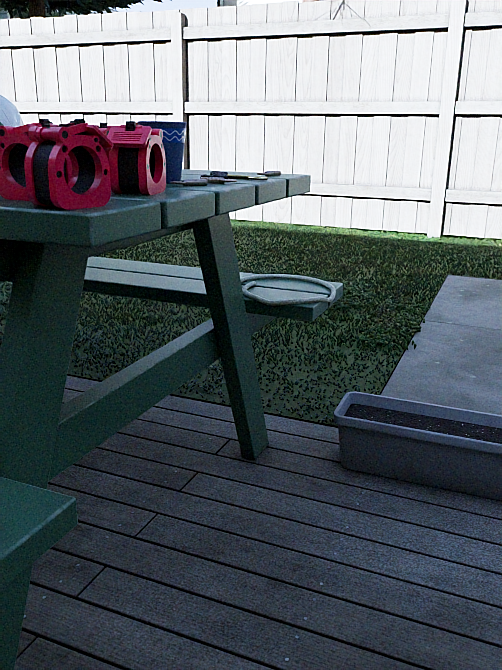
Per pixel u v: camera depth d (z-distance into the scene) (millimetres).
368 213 5221
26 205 674
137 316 2799
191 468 1550
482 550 1263
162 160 834
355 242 4714
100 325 2602
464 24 4533
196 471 1542
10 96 6287
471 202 4846
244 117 5420
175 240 4751
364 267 3907
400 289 3321
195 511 1376
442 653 1011
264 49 5181
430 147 4905
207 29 5274
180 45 5373
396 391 2033
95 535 1289
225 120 5481
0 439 757
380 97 4933
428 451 1452
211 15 5287
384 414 1564
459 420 1553
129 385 1061
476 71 4637
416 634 1048
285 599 1121
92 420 974
